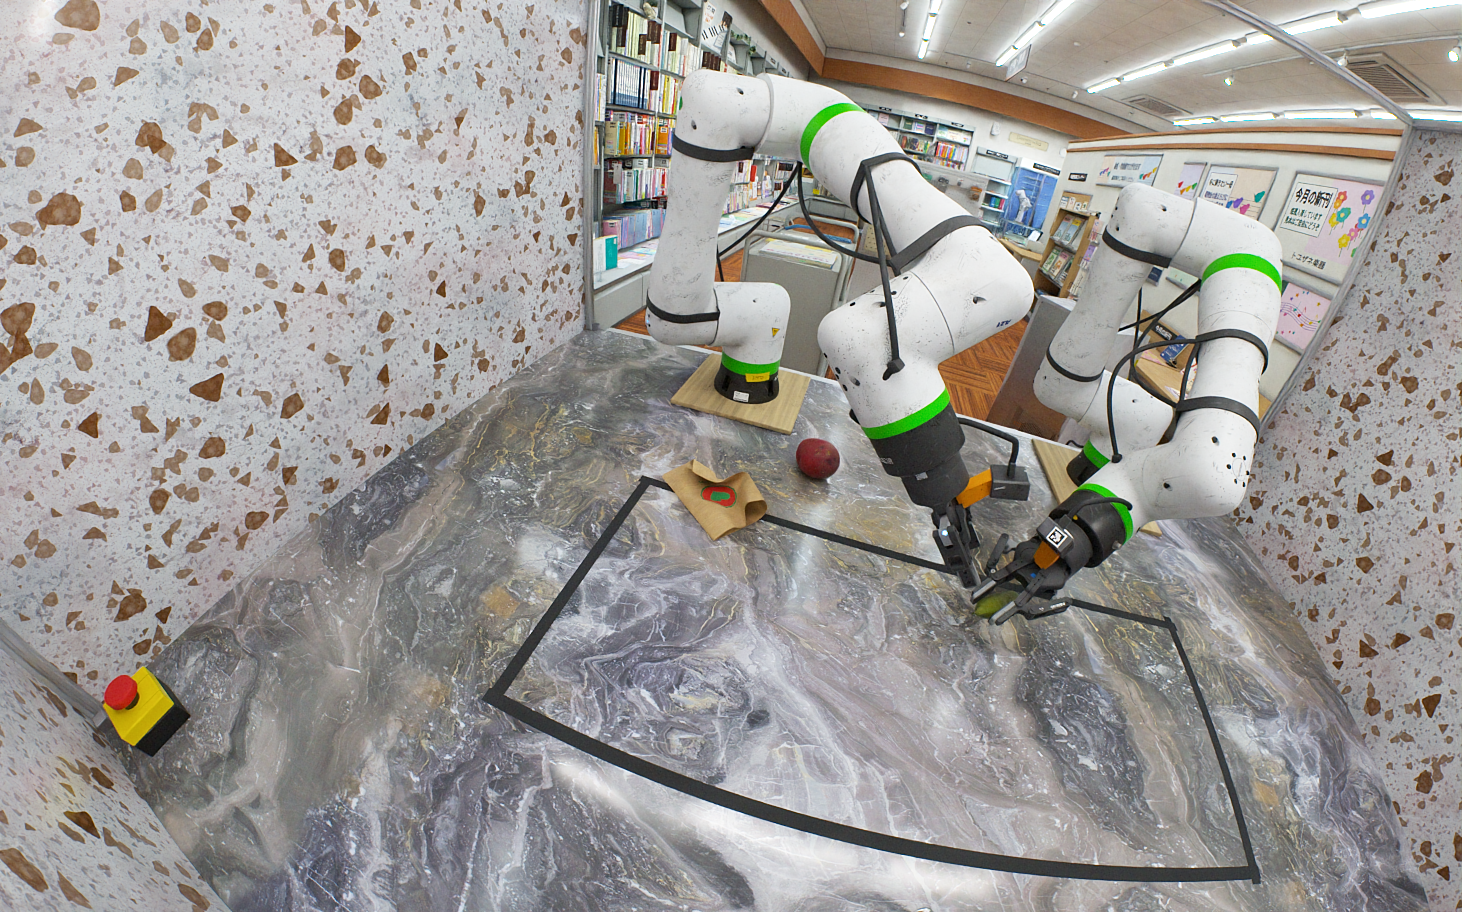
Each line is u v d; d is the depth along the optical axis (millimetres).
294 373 513
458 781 364
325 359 558
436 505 665
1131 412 780
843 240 2311
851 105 572
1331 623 524
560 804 368
